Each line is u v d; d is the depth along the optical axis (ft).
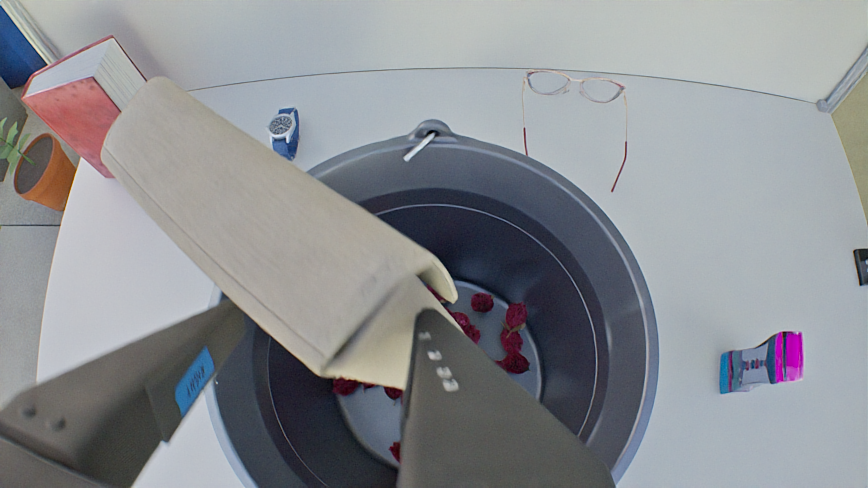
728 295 1.729
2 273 4.641
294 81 2.211
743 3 1.570
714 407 1.566
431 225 1.448
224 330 0.395
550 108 2.084
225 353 0.394
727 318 1.694
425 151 1.178
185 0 1.654
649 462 1.513
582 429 1.093
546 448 0.225
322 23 1.891
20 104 5.473
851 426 1.431
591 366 1.194
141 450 0.245
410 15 1.867
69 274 1.888
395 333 0.409
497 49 2.060
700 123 2.040
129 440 0.234
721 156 1.970
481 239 1.469
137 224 1.968
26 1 1.349
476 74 2.170
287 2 1.755
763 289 1.726
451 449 0.227
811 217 1.834
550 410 1.462
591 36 1.933
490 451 0.225
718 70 2.022
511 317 1.606
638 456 1.527
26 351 4.216
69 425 0.199
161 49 1.918
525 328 1.722
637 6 1.723
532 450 0.224
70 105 1.455
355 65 2.168
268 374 1.181
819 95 2.020
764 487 1.405
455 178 1.231
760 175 1.927
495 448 0.227
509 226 1.325
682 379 1.621
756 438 1.494
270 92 2.196
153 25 1.755
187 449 1.588
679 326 1.699
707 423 1.546
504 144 2.021
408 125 2.076
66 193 4.768
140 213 1.989
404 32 1.965
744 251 1.794
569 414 1.255
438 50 2.077
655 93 2.108
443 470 0.210
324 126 2.098
